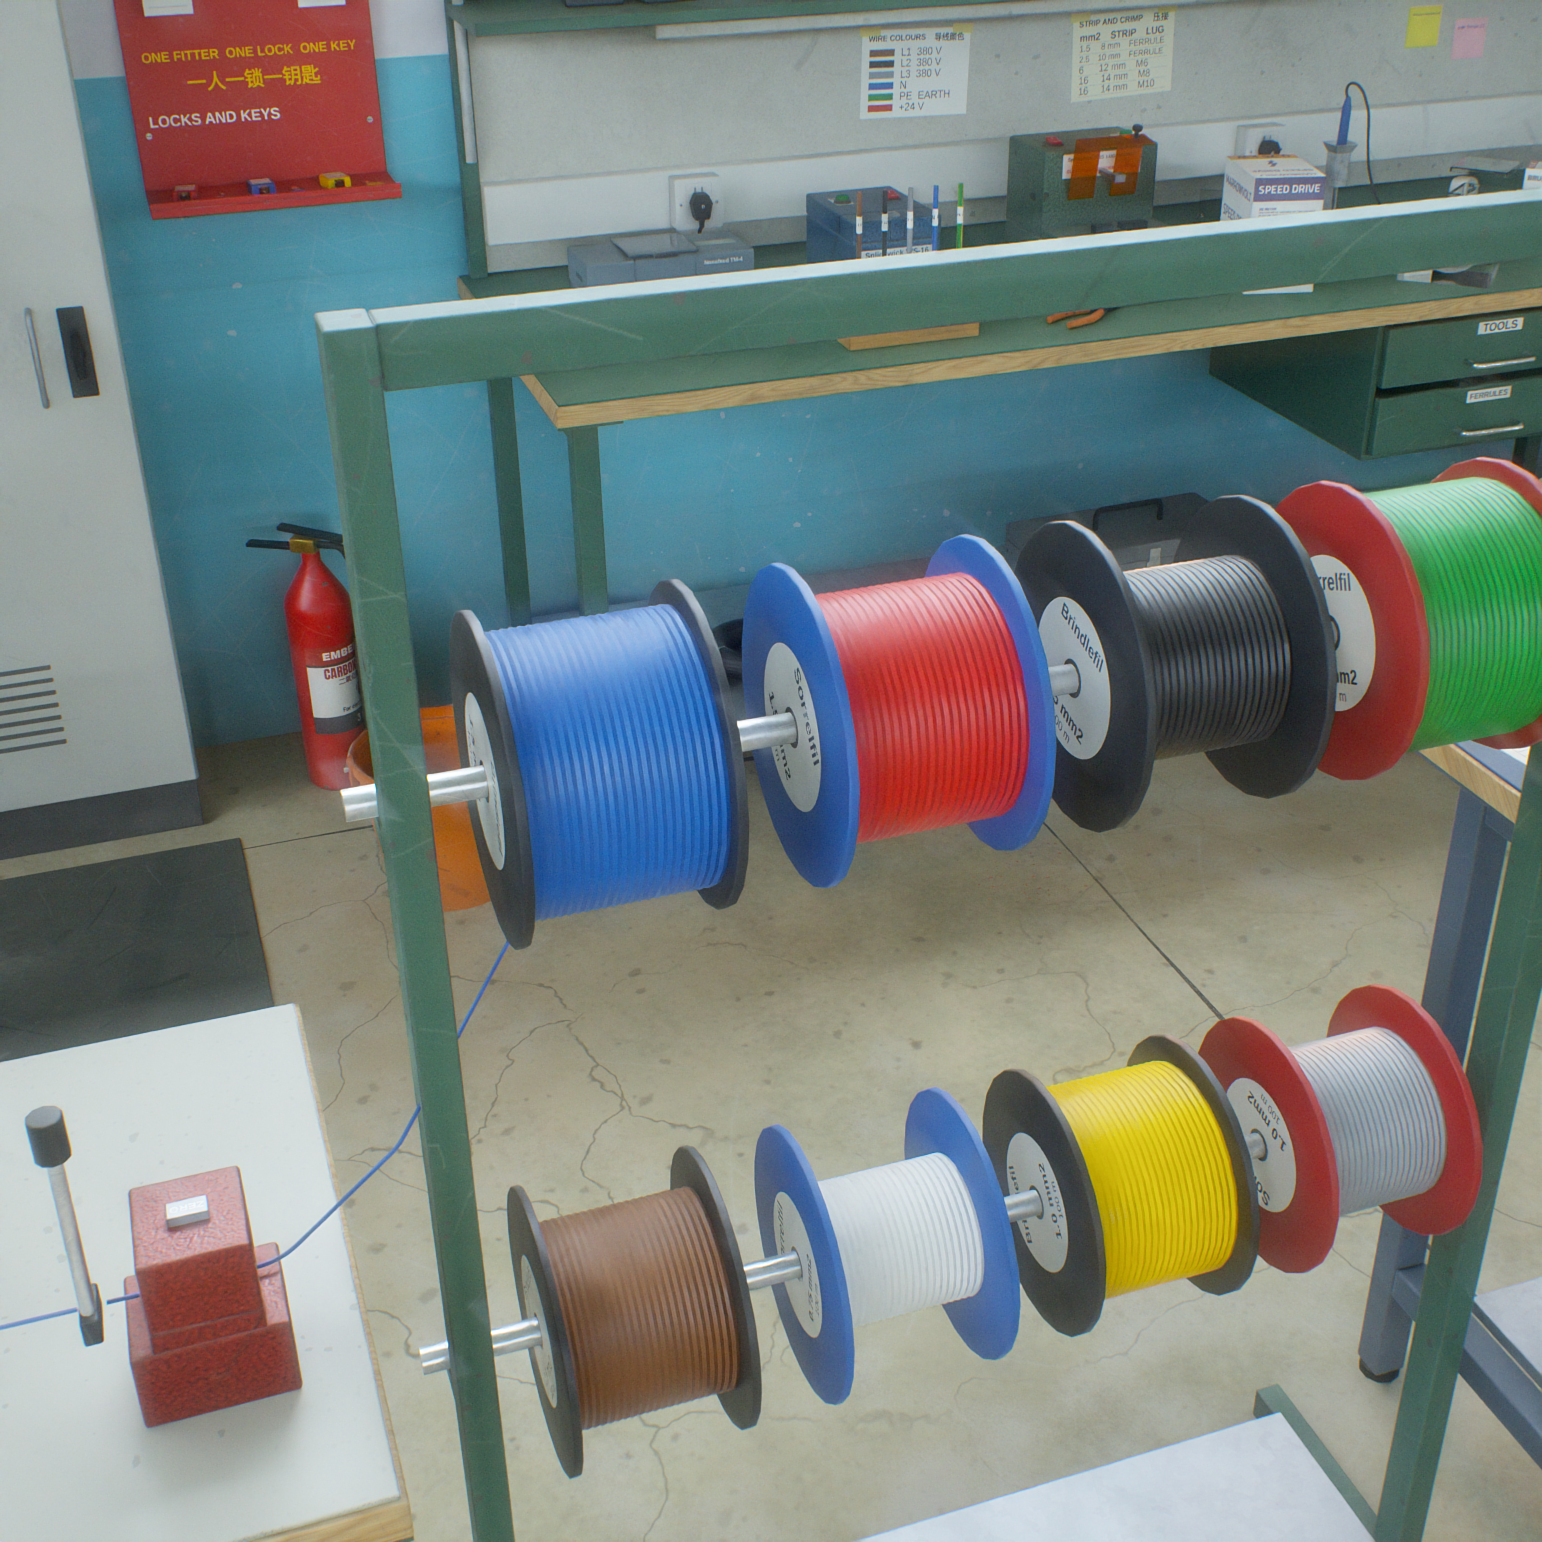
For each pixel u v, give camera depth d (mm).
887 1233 1585
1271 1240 1755
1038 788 1341
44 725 3261
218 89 3186
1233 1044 1760
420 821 1243
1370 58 3815
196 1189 1246
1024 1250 1732
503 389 3487
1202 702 1400
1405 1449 1969
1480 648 1428
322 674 3453
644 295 1139
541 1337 1549
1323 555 1490
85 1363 1293
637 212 3436
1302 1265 1709
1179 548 1544
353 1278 1360
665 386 2893
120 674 3264
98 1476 1212
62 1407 1260
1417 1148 1708
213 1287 1208
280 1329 1241
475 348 1120
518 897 1258
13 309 2947
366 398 1107
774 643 1382
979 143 3591
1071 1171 1599
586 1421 1516
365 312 1114
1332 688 1378
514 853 1242
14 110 2824
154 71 3142
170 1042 1597
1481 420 3419
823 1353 1591
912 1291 1595
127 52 3117
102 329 3003
